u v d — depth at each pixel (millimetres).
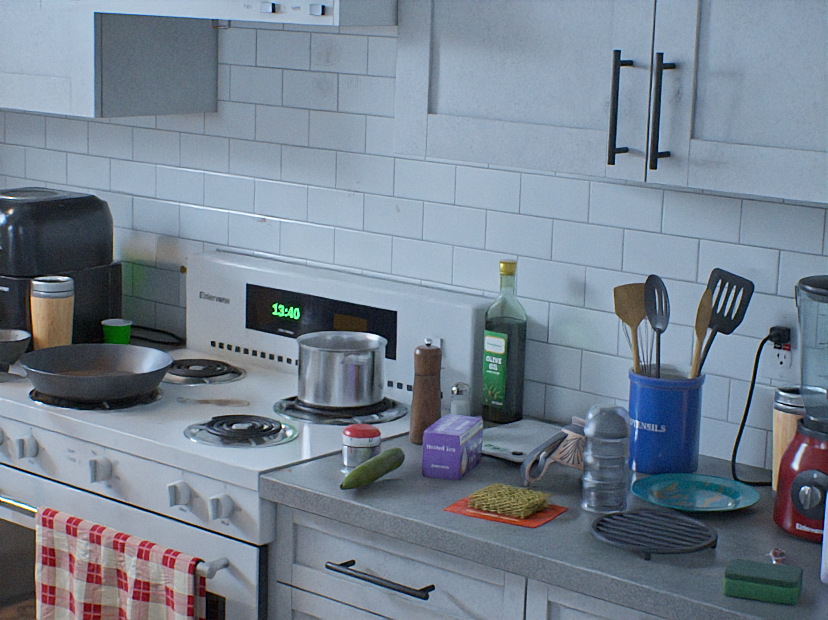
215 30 3609
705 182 2546
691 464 2859
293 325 3453
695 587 2331
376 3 2841
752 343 2900
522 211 3171
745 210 2878
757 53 2475
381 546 2691
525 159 2749
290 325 3458
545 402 3191
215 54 3619
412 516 2597
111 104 3429
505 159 2775
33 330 3460
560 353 3156
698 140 2546
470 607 2600
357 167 3415
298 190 3525
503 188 3192
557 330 3154
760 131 2488
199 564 2825
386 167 3367
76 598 3007
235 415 3078
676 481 2775
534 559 2448
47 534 3060
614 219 3045
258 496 2804
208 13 2968
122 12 3107
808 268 2817
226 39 3603
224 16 2944
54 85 3468
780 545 2517
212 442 3030
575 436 2763
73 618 3049
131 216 3862
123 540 2932
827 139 2423
